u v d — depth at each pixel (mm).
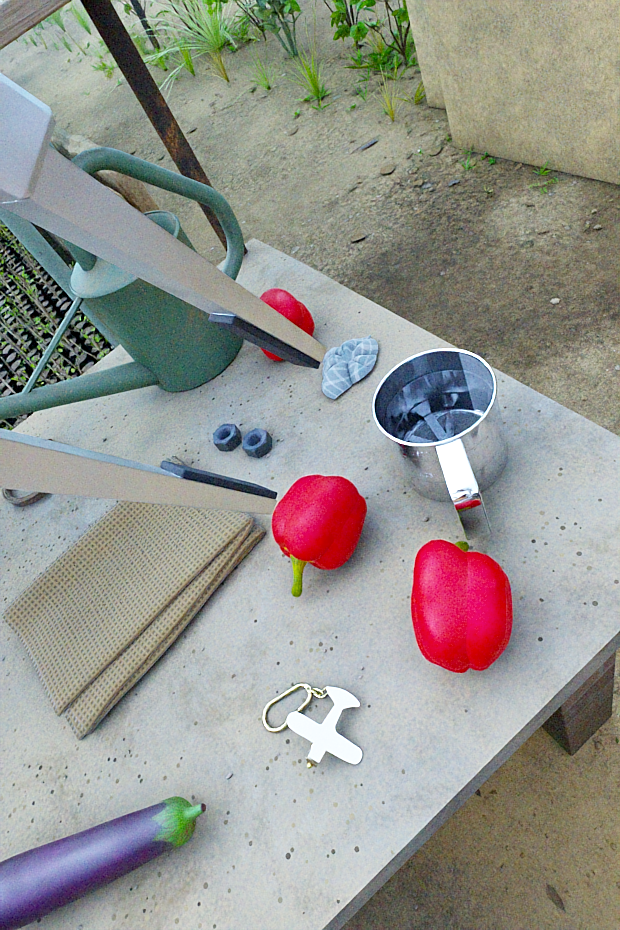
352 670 464
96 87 5170
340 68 3318
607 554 442
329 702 457
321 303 756
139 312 652
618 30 1554
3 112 86
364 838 396
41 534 700
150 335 677
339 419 626
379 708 440
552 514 477
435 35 2051
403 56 2949
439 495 514
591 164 1908
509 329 1709
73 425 807
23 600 600
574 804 1014
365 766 420
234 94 3706
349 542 492
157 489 126
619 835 969
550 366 1581
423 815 391
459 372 518
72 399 679
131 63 684
